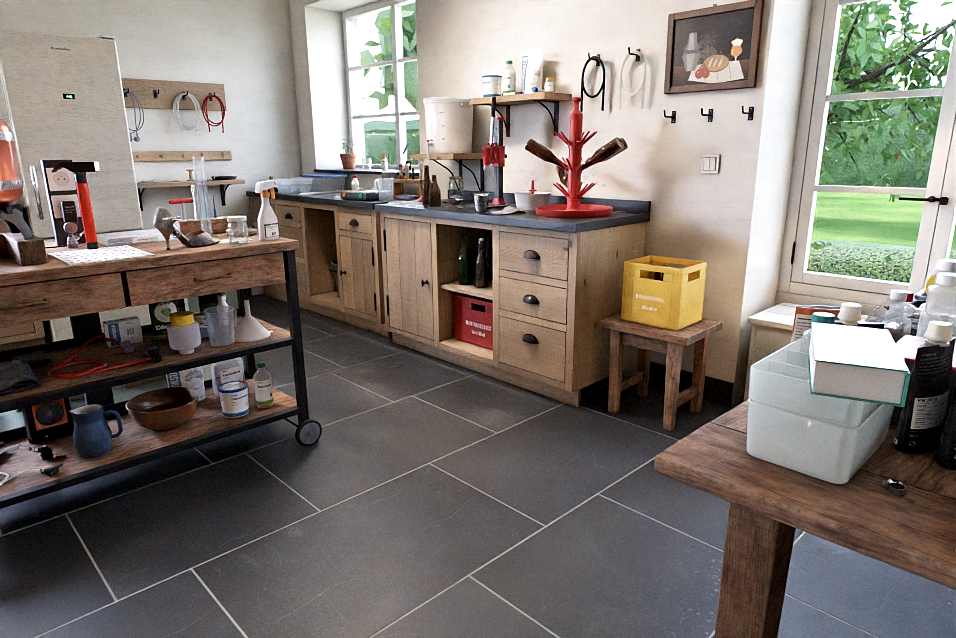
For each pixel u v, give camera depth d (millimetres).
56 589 1770
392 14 4722
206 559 1894
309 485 2307
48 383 2033
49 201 2319
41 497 2243
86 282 1955
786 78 2722
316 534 2012
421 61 4087
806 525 750
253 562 1878
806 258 2993
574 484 2297
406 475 2372
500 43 3578
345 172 4921
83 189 2146
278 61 5141
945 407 896
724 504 2160
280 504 2185
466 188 4006
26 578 1817
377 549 1934
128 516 2121
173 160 4706
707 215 2882
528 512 2123
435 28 3936
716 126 2774
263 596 1734
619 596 1722
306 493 2254
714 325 2734
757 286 2922
